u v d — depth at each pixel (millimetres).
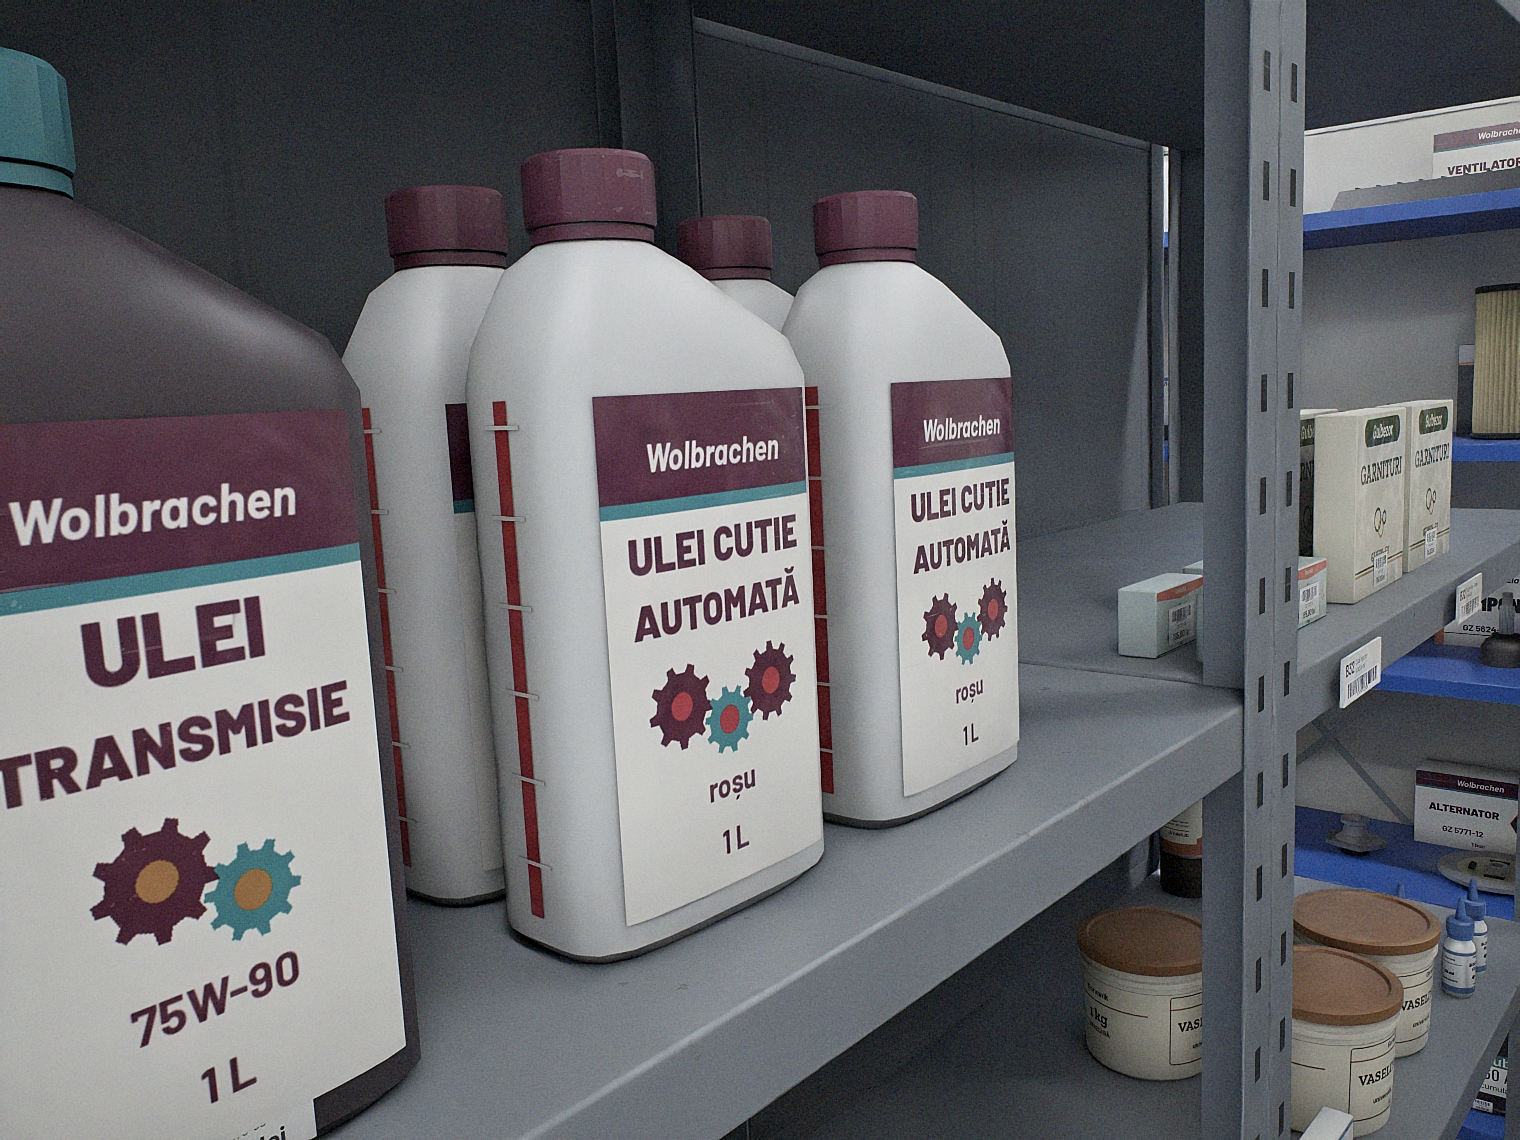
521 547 353
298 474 268
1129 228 1486
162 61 636
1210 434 643
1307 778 3116
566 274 345
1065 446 1395
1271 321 610
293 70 689
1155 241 1535
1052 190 1340
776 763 402
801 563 407
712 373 371
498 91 792
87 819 239
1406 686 2504
